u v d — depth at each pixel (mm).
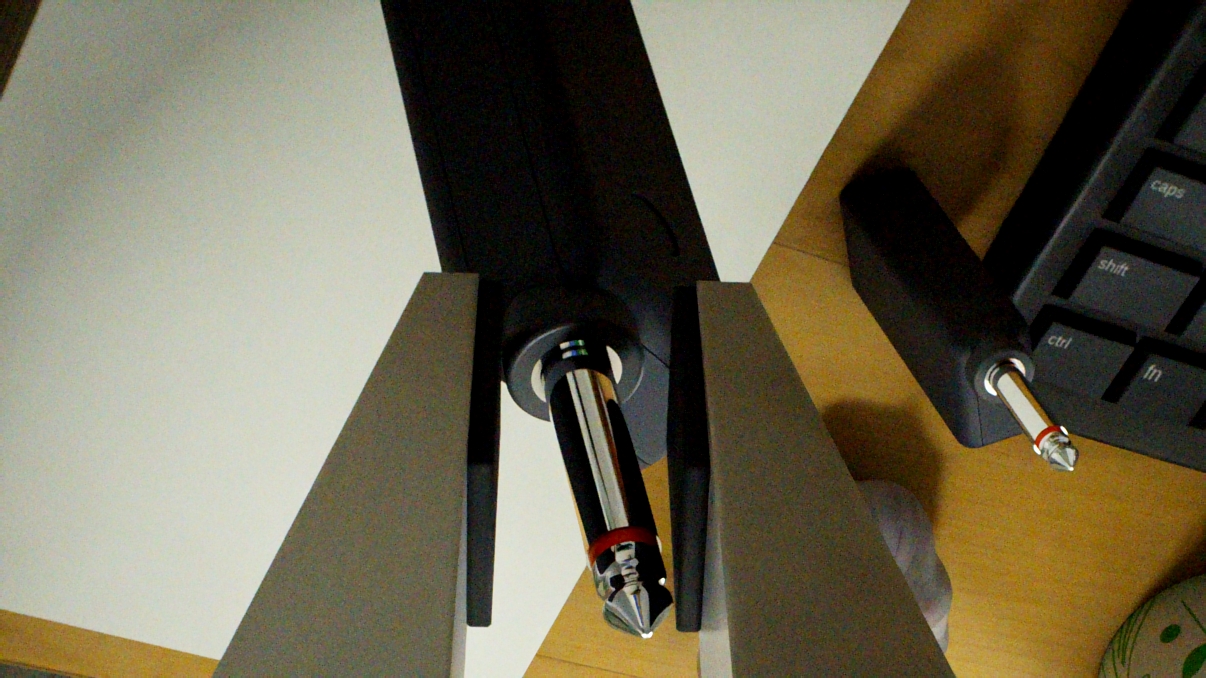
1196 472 654
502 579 585
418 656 188
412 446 215
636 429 260
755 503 210
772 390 227
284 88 503
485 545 221
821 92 537
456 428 218
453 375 226
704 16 520
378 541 202
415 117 269
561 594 592
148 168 504
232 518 555
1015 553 652
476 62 266
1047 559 657
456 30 271
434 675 186
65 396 527
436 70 270
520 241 250
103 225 508
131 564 555
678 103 529
